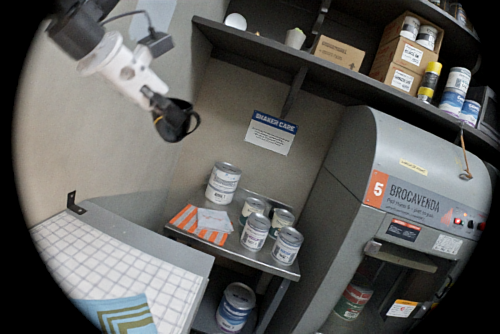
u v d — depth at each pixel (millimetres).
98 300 351
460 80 875
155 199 1246
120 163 774
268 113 1329
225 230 946
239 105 1335
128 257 492
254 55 1148
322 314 787
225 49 1252
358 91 1079
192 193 1425
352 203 785
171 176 1389
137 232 590
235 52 1238
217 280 1305
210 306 1101
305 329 801
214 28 912
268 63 1216
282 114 1250
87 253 446
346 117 1170
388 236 731
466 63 1018
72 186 558
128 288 411
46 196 467
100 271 419
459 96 878
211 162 1391
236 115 1344
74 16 198
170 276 489
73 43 217
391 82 966
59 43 211
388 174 737
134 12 283
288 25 1258
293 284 1022
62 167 503
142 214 1125
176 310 409
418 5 864
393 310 754
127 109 708
